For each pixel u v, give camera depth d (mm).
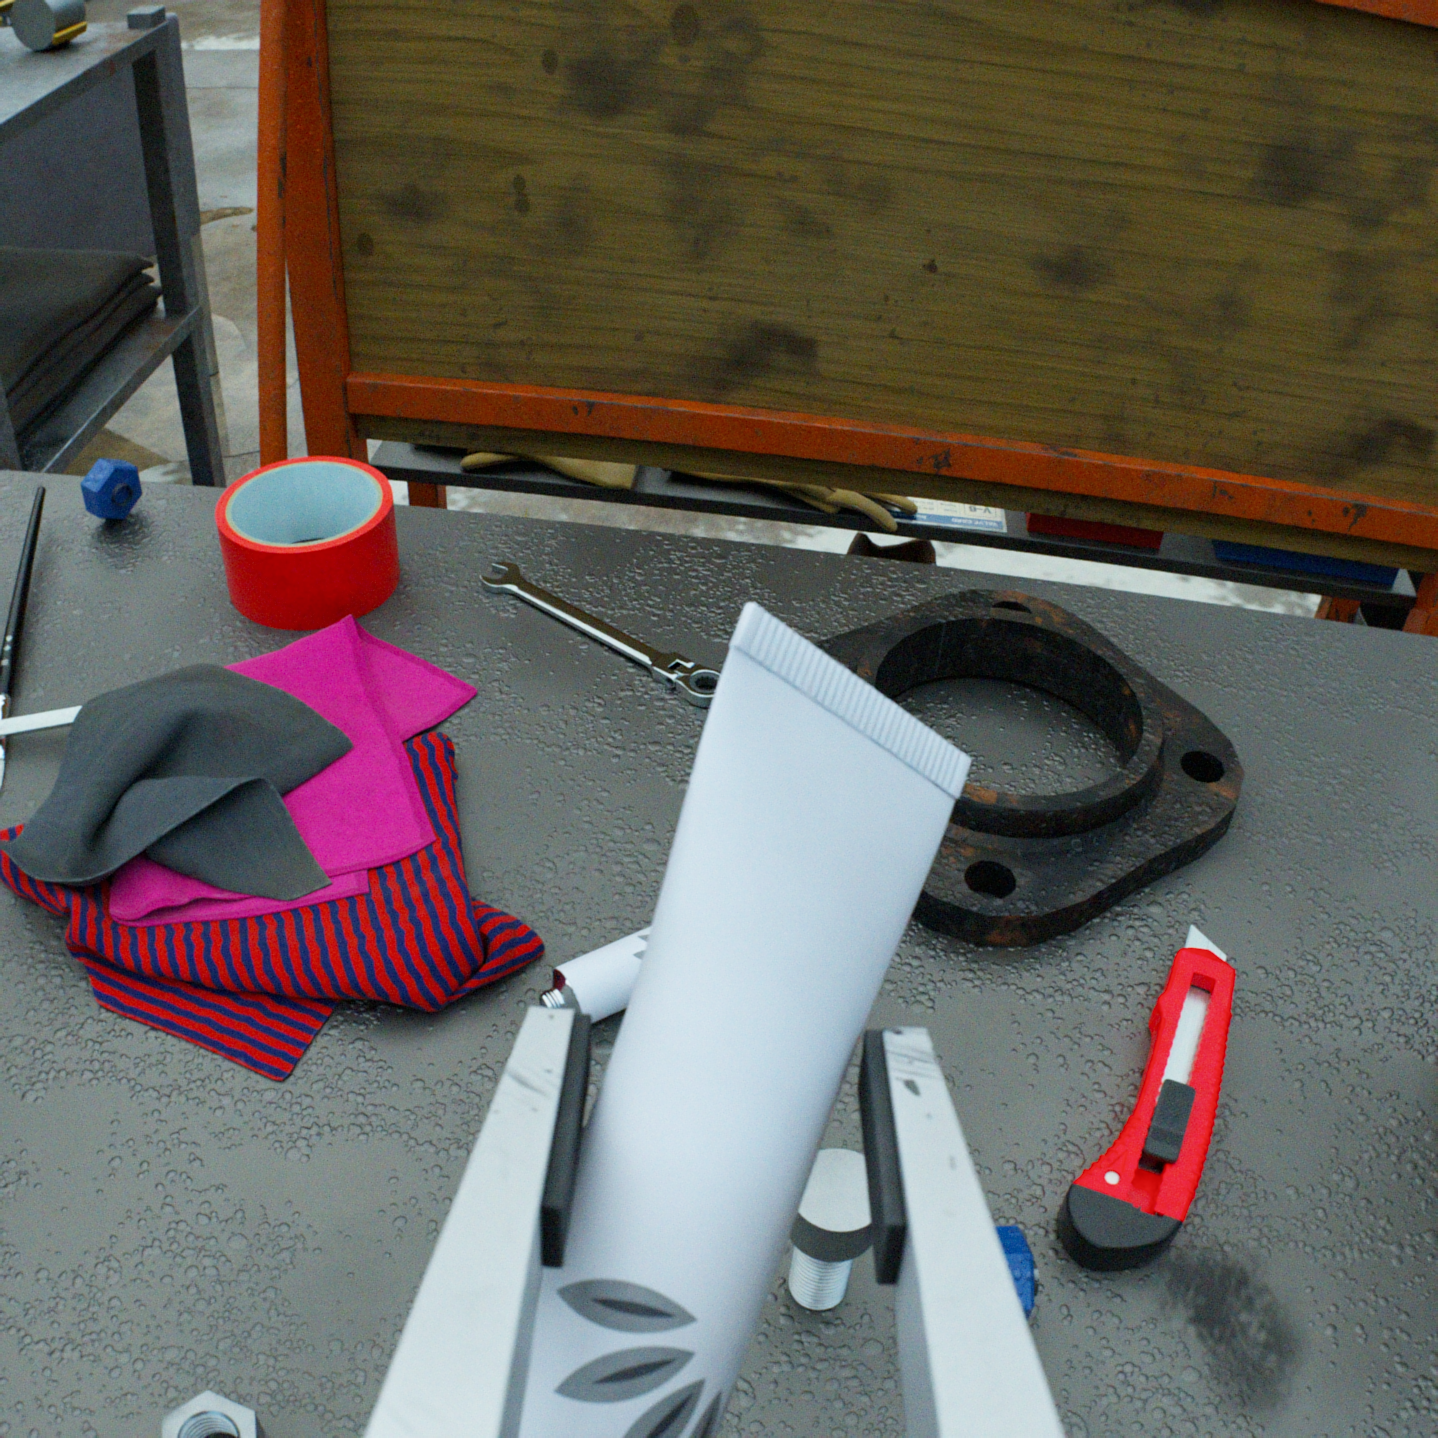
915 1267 127
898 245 1256
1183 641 768
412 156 1252
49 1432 413
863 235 1254
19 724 649
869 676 668
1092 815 614
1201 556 1459
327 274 1317
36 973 555
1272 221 1187
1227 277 1228
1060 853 615
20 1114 504
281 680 682
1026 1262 451
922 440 1359
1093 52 1116
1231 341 1268
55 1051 528
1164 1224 482
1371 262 1195
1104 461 1349
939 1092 151
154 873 585
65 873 590
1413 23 1034
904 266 1268
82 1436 414
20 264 1657
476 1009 561
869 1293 478
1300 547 1397
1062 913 594
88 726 643
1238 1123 536
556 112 1211
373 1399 436
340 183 1275
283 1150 505
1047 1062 556
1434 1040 568
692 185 1243
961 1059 555
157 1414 423
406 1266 474
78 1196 481
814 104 1181
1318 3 1055
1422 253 1180
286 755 631
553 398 1380
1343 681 751
